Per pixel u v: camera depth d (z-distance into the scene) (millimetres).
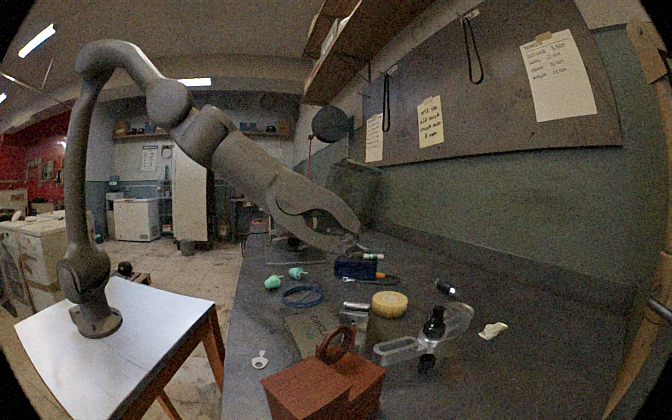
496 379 176
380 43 1129
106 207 3078
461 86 659
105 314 204
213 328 373
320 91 1929
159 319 286
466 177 700
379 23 934
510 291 414
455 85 686
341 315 333
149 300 335
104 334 179
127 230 3137
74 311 162
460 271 585
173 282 2035
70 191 166
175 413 413
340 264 555
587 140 277
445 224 801
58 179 2463
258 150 271
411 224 1007
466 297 421
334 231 1137
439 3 669
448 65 700
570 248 341
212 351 371
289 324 274
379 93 1231
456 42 633
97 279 207
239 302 393
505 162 544
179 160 3094
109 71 195
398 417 155
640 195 146
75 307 171
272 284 459
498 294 411
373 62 1311
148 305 316
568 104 308
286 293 448
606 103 199
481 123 602
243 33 2380
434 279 540
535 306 322
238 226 4555
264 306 391
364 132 1439
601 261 247
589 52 192
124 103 3299
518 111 464
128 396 110
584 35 182
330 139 1585
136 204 3191
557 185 384
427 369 221
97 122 2507
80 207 186
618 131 184
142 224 3262
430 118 839
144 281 1782
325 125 1550
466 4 539
